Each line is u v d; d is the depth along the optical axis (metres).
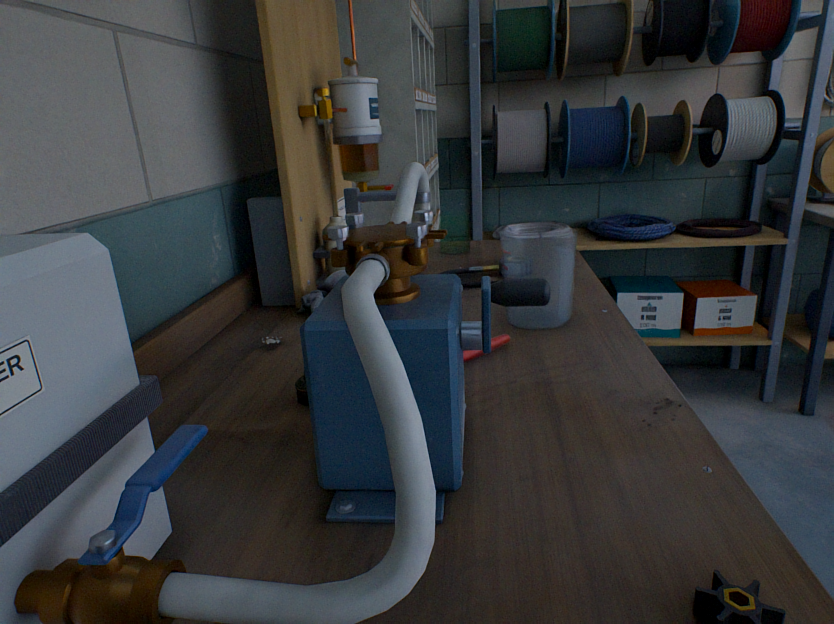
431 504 0.305
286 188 0.982
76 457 0.357
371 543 0.461
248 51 1.168
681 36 2.111
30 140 0.604
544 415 0.639
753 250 2.557
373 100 1.132
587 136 2.220
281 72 0.951
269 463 0.577
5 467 0.312
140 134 0.793
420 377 0.469
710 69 2.391
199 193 0.952
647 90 2.437
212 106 1.006
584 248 2.295
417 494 0.302
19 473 0.321
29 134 0.603
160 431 0.650
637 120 2.292
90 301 0.378
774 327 2.325
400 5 1.418
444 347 0.458
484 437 0.602
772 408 2.380
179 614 0.310
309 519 0.493
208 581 0.316
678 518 0.473
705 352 2.780
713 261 2.638
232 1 1.100
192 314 0.864
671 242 2.264
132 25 0.784
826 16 1.974
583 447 0.576
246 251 1.134
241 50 1.134
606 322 0.905
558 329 0.887
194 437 0.391
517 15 2.143
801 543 1.666
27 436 0.326
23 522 0.317
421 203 0.728
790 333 2.433
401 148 1.526
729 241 2.235
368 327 0.339
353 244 0.480
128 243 0.761
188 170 0.918
